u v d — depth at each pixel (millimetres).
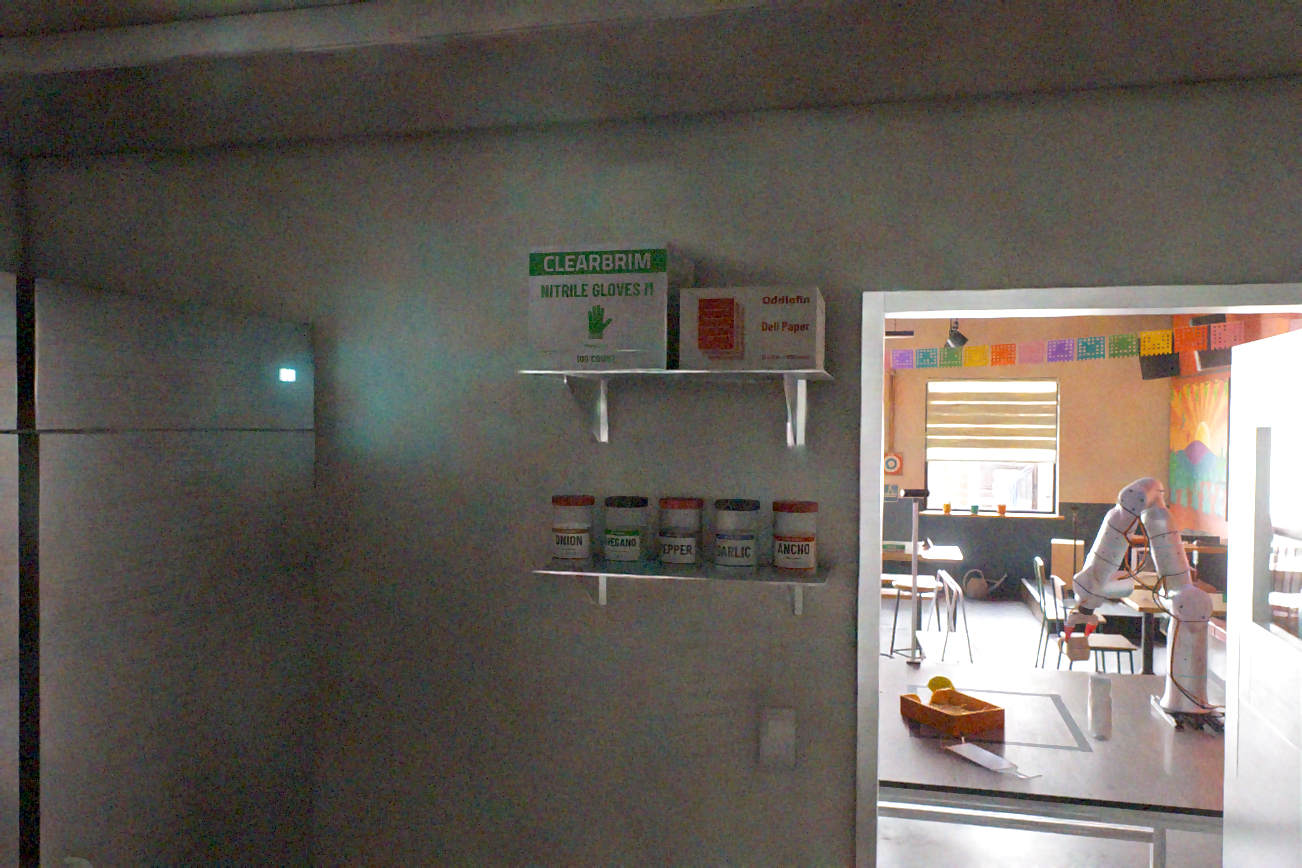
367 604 2151
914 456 11283
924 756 3083
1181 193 1762
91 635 1526
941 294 1850
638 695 2011
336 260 2157
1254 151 1734
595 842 2037
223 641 1826
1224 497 8804
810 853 1934
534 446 2056
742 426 1953
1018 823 4212
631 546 1859
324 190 2161
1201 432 9499
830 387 1912
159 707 1669
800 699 1934
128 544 1597
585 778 2040
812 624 1927
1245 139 1737
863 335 1884
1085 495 10863
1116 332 10765
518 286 2059
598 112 1951
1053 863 4292
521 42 1430
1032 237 1822
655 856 2008
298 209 2176
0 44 1591
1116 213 1788
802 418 1920
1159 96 1768
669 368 1739
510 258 2062
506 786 2081
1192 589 3457
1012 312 1851
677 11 1332
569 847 2051
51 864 1459
